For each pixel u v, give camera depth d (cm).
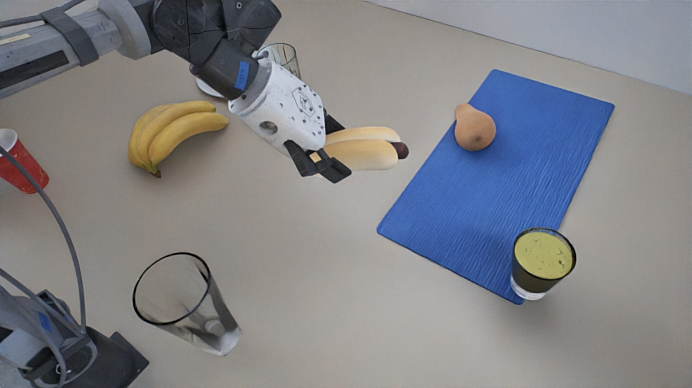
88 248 71.9
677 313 56.3
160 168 81.4
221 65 44.7
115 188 79.5
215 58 44.1
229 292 64.5
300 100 52.6
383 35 100.4
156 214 74.8
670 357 53.2
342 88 90.3
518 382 53.2
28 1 109.9
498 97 83.5
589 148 73.8
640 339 54.8
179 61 102.2
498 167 73.2
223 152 82.4
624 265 61.0
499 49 93.1
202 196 76.3
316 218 71.0
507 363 54.7
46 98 98.5
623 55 81.9
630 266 60.8
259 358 58.1
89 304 65.5
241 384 56.3
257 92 47.9
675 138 73.8
